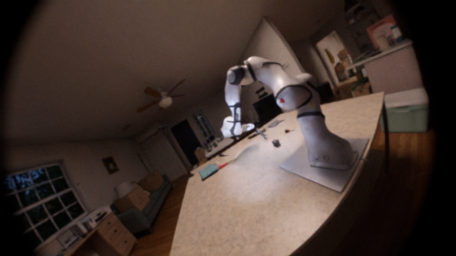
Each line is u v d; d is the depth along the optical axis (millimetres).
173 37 1095
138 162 3275
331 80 3109
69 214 754
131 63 1073
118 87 1267
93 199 1261
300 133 695
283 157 580
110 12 449
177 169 3979
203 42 1462
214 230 356
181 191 2634
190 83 2647
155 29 858
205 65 2188
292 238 195
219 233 333
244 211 385
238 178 655
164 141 3897
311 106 346
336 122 500
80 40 448
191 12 871
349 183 206
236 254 228
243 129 938
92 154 1709
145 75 1443
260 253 201
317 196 255
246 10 1113
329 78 3098
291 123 972
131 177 2593
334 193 221
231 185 622
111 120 1843
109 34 599
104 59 770
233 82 541
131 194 1539
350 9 611
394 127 472
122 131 2677
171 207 2031
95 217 875
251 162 758
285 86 316
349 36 1724
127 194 1527
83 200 1070
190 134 4761
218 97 4961
